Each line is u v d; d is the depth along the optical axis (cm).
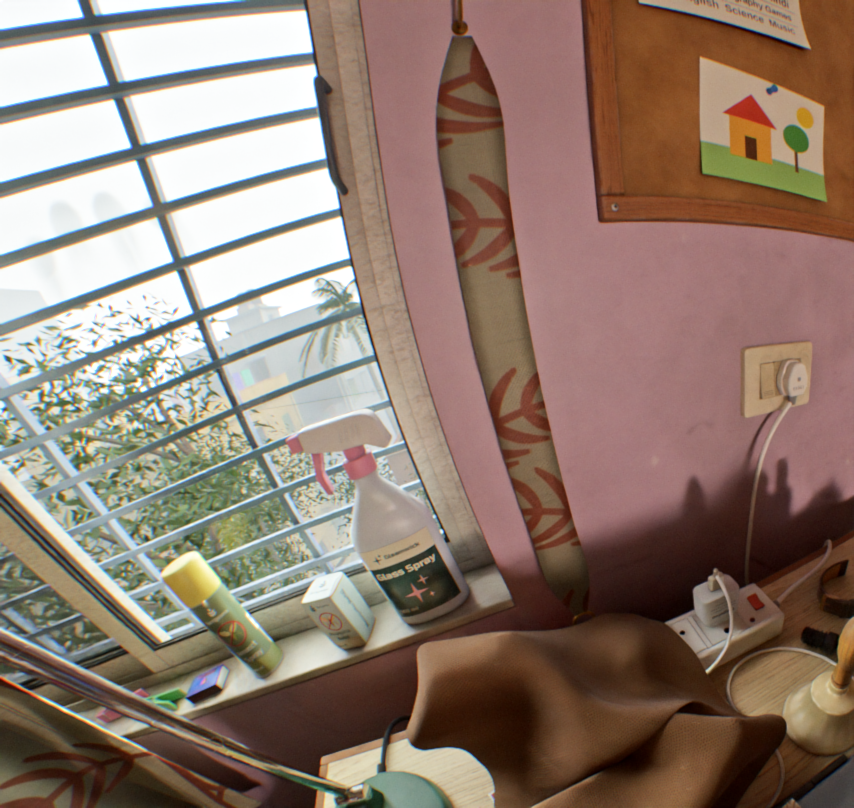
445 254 22.3
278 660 28.9
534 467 31.1
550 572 36.8
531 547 38.5
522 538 37.5
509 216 20.8
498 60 16.0
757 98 25.3
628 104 21.6
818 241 38.4
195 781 19.6
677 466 43.7
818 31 22.9
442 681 23.0
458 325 25.5
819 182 32.9
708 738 23.2
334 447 25.6
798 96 26.6
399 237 19.8
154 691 21.4
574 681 25.9
